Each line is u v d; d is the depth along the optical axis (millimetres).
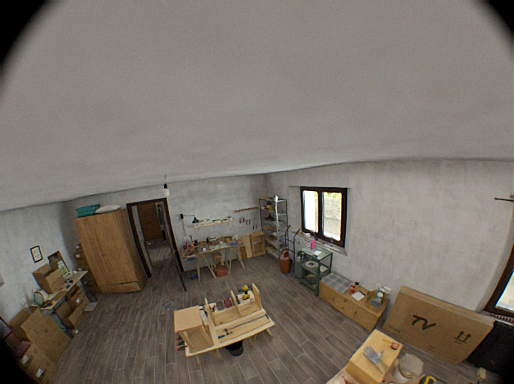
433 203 1000
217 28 74
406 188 1280
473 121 118
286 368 1121
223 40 90
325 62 128
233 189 3941
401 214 1366
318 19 67
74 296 1125
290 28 81
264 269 3536
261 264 3782
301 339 1543
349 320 1686
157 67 101
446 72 64
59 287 855
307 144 595
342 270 2288
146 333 1388
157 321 1701
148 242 5335
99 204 2104
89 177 499
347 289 1895
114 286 2028
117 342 999
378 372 438
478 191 535
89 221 1760
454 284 691
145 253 3140
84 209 1719
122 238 2206
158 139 346
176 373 908
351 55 106
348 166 1994
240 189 4040
